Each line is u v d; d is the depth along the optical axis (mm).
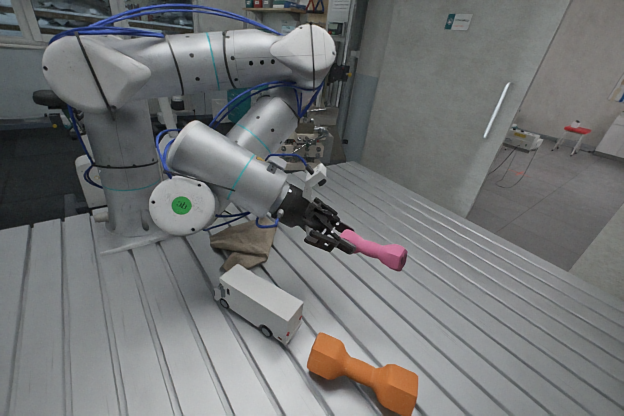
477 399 455
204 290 582
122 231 673
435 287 665
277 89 614
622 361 550
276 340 504
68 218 732
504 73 1852
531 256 818
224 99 4734
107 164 597
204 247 695
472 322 592
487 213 2885
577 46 5631
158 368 442
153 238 683
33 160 2776
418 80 2323
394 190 1101
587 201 3458
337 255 725
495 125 1962
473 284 695
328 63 547
